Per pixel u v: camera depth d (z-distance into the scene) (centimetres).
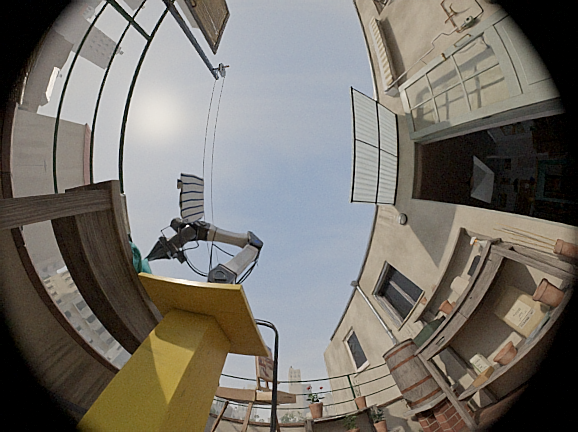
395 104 148.3
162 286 14.9
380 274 206.4
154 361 6.4
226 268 32.3
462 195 199.0
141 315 17.2
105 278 11.4
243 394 44.3
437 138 100.3
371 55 156.0
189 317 14.6
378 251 222.3
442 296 78.1
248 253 46.1
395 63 111.3
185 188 75.3
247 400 40.1
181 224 41.4
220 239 50.6
